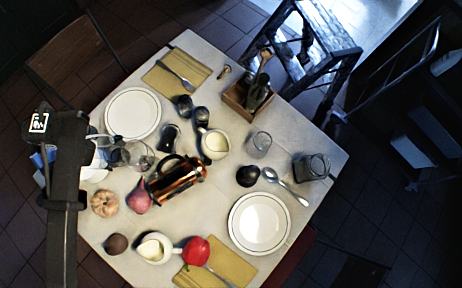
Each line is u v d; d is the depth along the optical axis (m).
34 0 1.194
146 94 0.752
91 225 0.631
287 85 1.733
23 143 1.340
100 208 0.624
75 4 1.616
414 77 1.254
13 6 1.087
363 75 1.758
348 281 0.743
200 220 0.684
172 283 0.621
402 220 1.571
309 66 1.815
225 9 1.871
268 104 0.818
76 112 0.305
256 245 0.676
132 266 0.618
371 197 1.584
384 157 1.692
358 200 1.563
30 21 1.279
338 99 1.770
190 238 0.665
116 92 0.755
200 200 0.700
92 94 1.510
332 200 1.538
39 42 1.467
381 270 0.662
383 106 1.363
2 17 1.065
